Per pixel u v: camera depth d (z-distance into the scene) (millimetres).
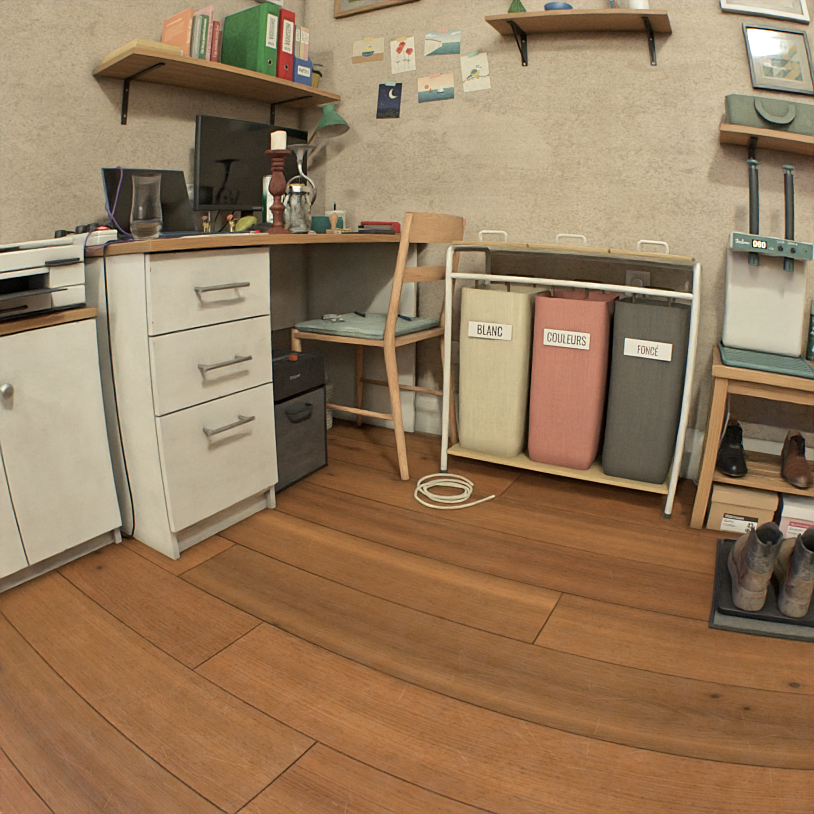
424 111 1987
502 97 1824
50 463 1140
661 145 1590
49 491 1141
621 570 1260
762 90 1346
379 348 2259
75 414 1190
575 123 1720
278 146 1416
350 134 2168
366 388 2330
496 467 1915
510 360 1697
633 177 1668
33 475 1101
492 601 1173
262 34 1699
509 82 1796
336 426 2330
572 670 935
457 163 1974
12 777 572
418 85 1970
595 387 1580
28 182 1319
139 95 1577
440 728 815
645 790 629
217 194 1777
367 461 1968
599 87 1641
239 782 680
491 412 1764
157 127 1675
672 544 1357
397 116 2046
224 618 1093
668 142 1575
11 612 992
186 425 1274
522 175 1864
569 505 1620
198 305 1256
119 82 1495
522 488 1746
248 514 1548
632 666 924
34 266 1064
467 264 2047
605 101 1645
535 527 1497
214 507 1380
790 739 640
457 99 1910
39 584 1118
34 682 804
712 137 1490
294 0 2064
